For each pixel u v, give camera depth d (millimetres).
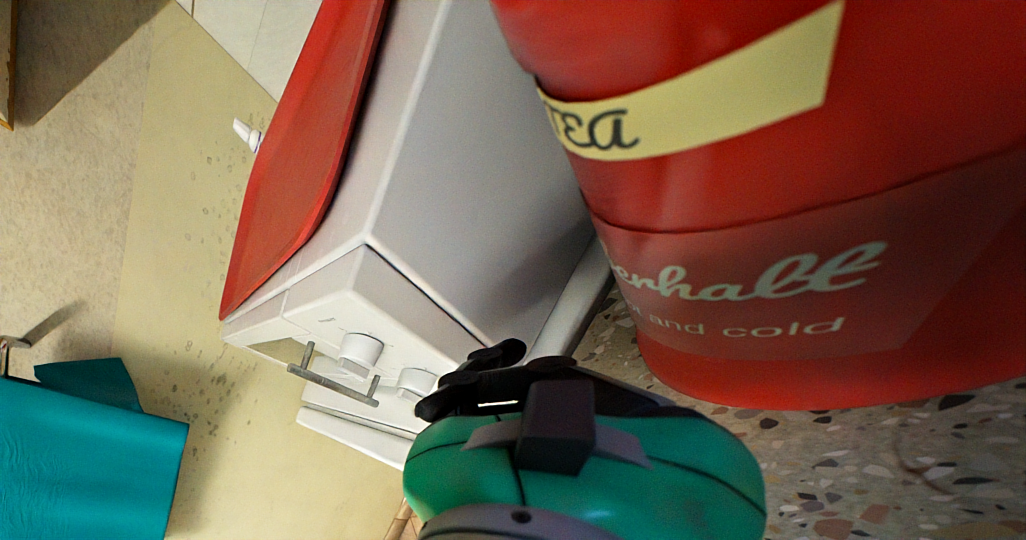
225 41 443
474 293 208
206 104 471
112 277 506
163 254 524
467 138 159
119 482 555
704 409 154
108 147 443
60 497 515
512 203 190
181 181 495
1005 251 58
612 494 67
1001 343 82
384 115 158
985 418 102
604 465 72
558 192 204
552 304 253
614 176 71
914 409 111
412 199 159
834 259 66
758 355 104
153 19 413
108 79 417
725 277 79
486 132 162
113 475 547
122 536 604
